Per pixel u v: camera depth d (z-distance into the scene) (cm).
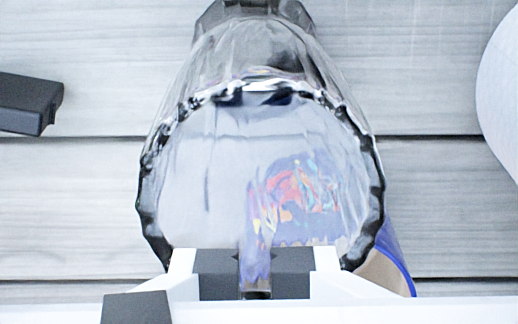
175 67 47.6
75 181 49.8
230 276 18.6
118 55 47.3
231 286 18.6
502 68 44.0
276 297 18.7
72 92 48.0
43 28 46.8
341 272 18.4
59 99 46.8
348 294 17.3
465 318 14.3
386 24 46.9
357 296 17.0
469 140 49.4
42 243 51.1
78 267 51.6
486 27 47.0
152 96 48.1
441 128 48.9
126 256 51.4
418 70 47.8
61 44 47.1
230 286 18.6
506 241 51.4
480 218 50.8
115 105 48.3
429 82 48.0
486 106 46.0
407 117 48.7
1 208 50.3
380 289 17.3
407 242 51.3
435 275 52.1
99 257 51.4
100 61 47.4
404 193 50.3
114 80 47.8
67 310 14.9
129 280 52.7
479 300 15.0
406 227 51.0
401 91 48.2
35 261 51.5
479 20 46.9
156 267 51.7
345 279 17.9
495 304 14.7
